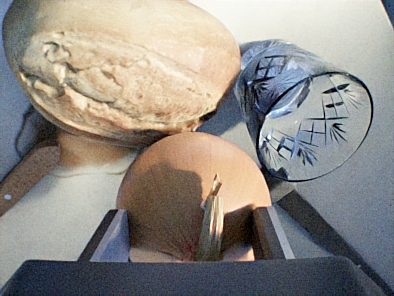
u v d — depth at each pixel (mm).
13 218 321
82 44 174
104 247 130
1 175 292
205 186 160
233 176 167
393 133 369
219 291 89
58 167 301
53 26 173
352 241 470
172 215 156
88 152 298
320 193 395
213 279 93
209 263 100
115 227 146
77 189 318
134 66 182
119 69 181
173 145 176
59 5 174
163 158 171
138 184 169
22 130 273
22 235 335
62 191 316
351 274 91
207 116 247
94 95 189
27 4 181
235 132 321
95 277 95
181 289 90
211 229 140
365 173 395
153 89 191
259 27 270
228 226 157
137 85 187
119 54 177
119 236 151
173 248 153
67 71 182
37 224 331
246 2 257
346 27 285
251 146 334
